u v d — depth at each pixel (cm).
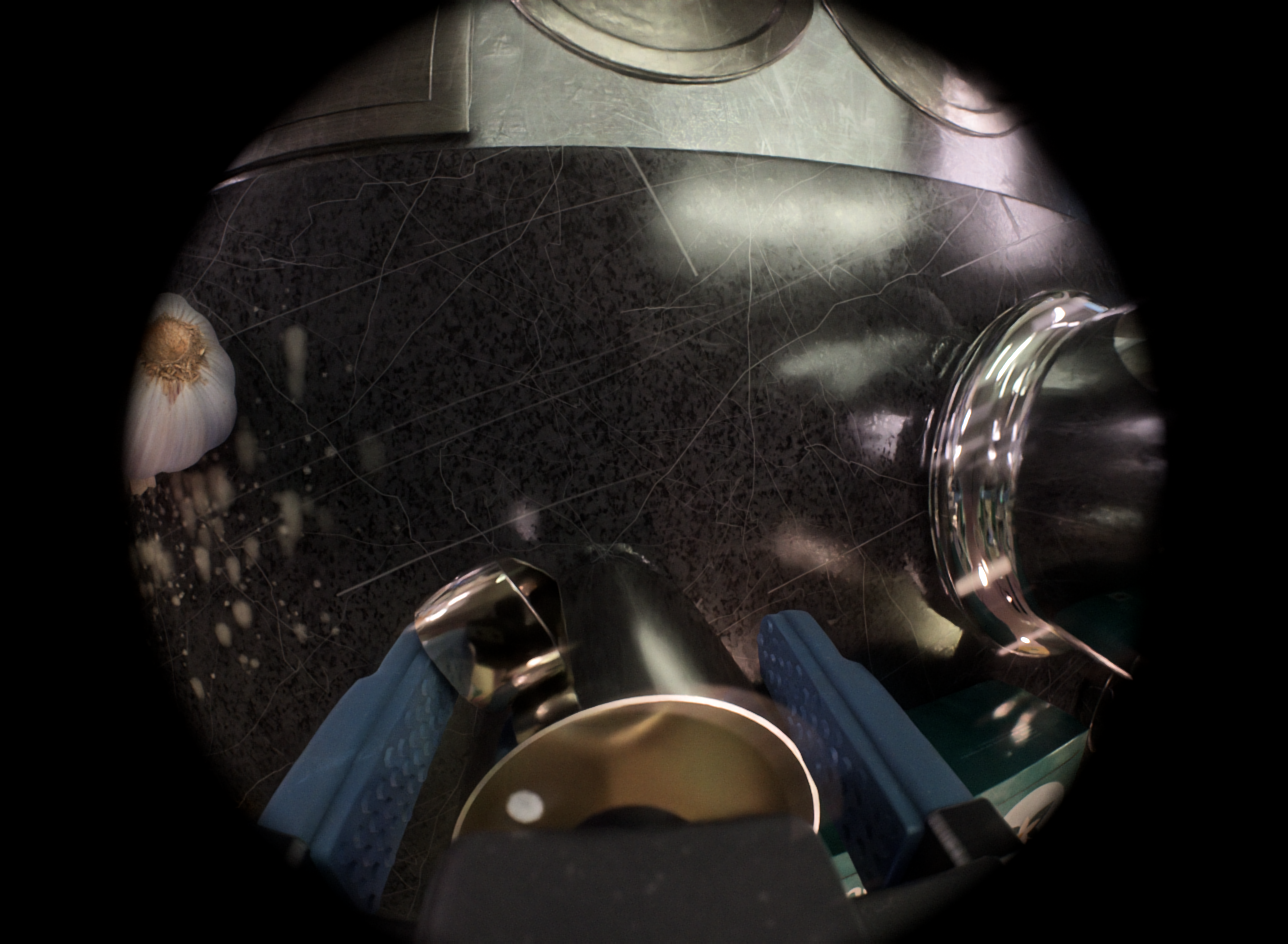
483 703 8.4
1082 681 23.7
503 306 15.8
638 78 29.6
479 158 15.1
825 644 9.0
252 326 14.2
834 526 19.0
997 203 19.1
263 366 14.5
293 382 14.7
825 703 7.4
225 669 15.1
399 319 15.2
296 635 15.5
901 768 5.9
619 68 29.0
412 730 7.3
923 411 19.3
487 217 15.3
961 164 34.9
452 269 15.3
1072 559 13.8
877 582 19.7
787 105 31.7
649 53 29.0
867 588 19.7
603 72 29.1
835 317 18.1
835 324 18.1
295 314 14.5
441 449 15.9
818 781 7.5
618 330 16.6
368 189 14.5
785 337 17.8
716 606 18.4
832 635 19.6
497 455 16.3
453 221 15.2
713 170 16.6
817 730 7.7
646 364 16.9
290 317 14.5
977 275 19.2
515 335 16.0
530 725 8.1
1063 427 14.3
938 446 18.9
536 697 8.9
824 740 7.4
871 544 19.5
